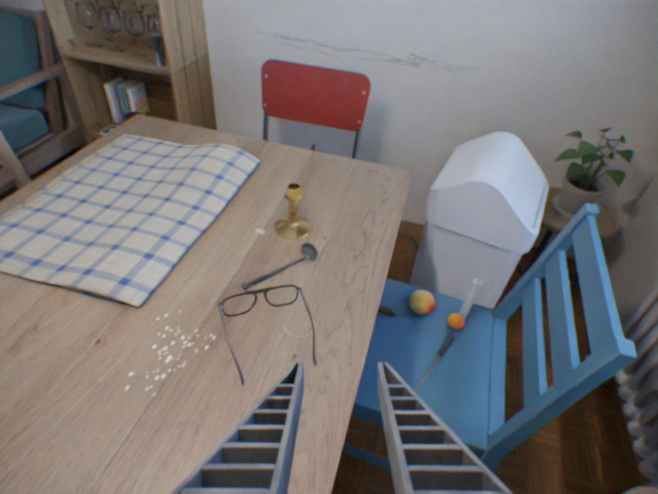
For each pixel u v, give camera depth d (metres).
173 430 0.592
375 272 0.857
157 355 0.679
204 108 1.937
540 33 1.490
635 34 1.421
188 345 0.696
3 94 1.777
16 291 0.756
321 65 1.765
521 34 1.506
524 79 1.591
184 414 0.610
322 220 0.973
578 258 0.885
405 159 1.922
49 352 0.670
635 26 1.408
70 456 0.558
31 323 0.708
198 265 0.836
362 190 1.079
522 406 1.485
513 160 1.274
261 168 1.123
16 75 1.931
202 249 0.872
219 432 0.594
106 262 0.791
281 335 0.725
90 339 0.693
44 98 2.064
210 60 1.888
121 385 0.637
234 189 1.018
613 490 1.300
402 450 0.118
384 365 0.177
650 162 1.651
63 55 1.730
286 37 1.735
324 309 0.775
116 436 0.581
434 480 0.111
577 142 1.678
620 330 0.683
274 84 1.547
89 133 1.952
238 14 1.732
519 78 1.594
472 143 1.414
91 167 1.053
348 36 1.667
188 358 0.679
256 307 0.767
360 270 0.859
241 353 0.692
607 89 1.539
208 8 1.750
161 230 0.870
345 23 1.641
